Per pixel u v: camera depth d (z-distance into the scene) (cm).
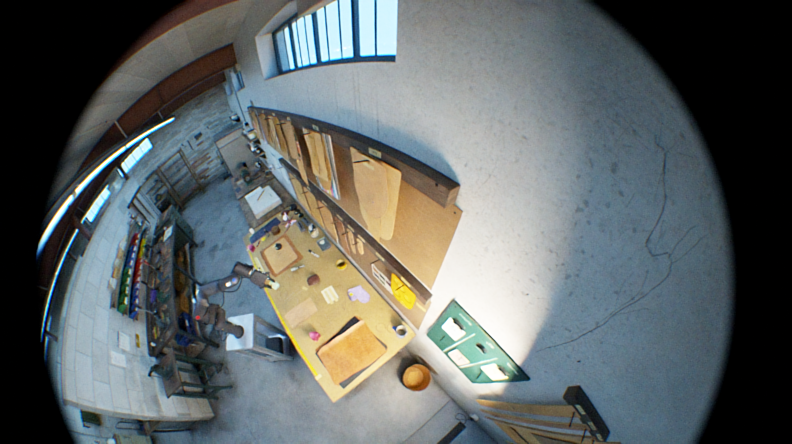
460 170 40.0
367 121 50.2
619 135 8.9
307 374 207.0
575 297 32.0
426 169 45.0
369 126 51.3
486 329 70.6
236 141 219.8
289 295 157.0
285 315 148.6
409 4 11.9
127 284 101.8
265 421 175.6
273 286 125.7
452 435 175.1
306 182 120.2
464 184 41.8
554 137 18.9
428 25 15.6
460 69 21.3
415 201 59.5
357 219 105.2
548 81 12.4
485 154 32.3
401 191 61.5
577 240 26.1
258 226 194.9
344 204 106.3
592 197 19.3
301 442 168.6
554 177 23.7
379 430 180.6
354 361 133.7
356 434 177.7
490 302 60.1
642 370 16.9
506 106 21.5
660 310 12.0
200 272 269.0
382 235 81.1
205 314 93.6
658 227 9.4
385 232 77.5
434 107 32.3
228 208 346.2
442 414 188.1
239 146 230.8
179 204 348.4
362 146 53.9
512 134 24.8
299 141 98.5
